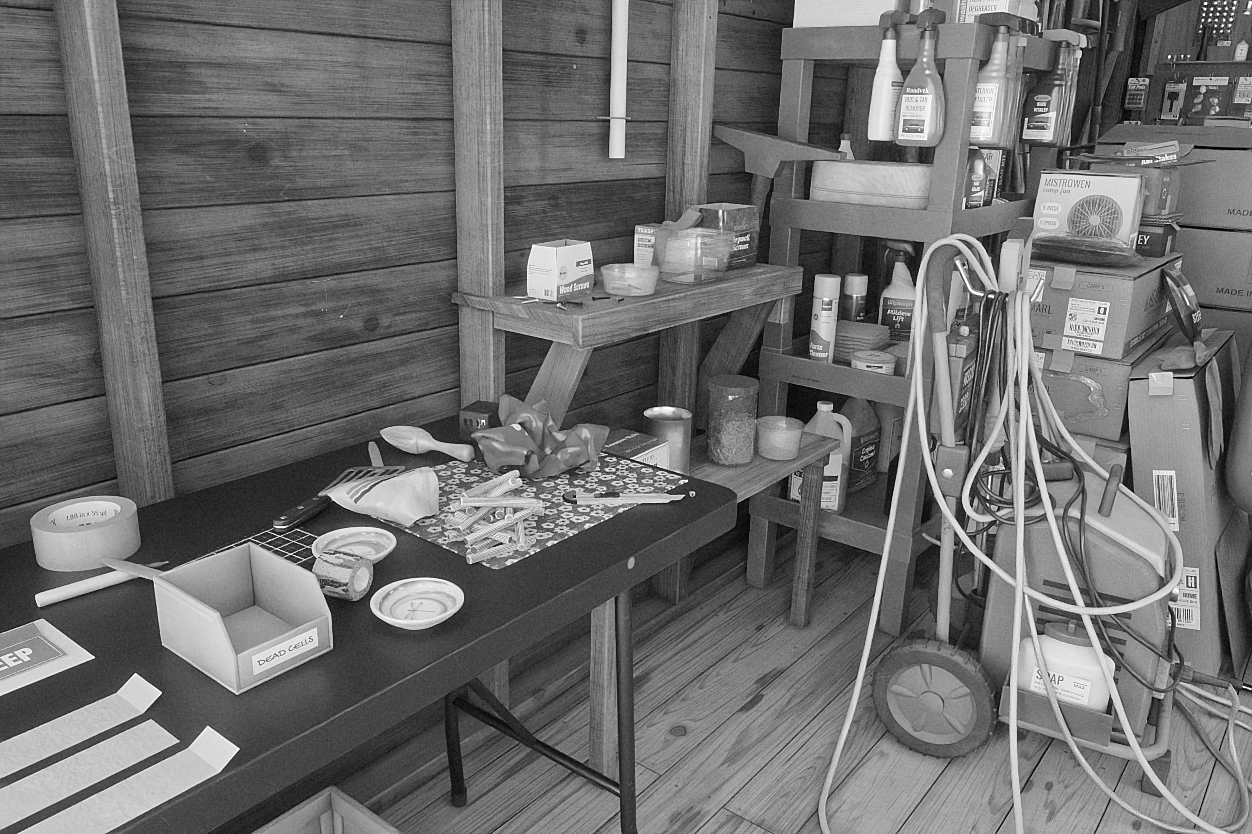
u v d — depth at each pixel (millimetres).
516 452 1359
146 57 1296
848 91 2861
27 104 1197
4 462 1261
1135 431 2246
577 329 1627
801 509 2419
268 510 1291
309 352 1593
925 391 2275
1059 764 2004
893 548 2416
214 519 1259
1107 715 1803
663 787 1902
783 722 2115
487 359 1808
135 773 785
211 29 1356
